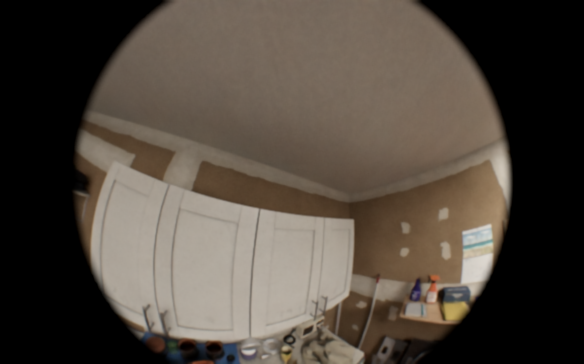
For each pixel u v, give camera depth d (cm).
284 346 21.3
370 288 63.5
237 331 14.6
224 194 61.0
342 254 56.9
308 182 103.1
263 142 59.5
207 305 16.1
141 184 16.0
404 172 66.9
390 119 31.9
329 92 29.7
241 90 30.2
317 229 51.4
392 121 32.4
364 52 13.8
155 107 24.0
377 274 66.3
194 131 48.1
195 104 31.8
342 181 100.2
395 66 13.2
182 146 50.9
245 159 76.0
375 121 35.7
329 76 24.2
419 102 18.7
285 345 24.3
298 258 41.7
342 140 51.4
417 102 19.2
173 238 19.6
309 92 30.9
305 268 41.5
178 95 24.5
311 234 49.5
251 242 33.9
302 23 10.0
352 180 95.6
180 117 36.1
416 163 51.9
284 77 26.3
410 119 27.2
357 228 110.2
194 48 10.7
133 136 24.7
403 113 26.6
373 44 10.5
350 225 68.3
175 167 45.8
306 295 36.0
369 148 52.5
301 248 44.2
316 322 43.0
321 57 18.8
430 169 51.1
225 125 46.7
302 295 35.2
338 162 71.1
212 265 24.2
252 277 28.9
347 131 45.2
